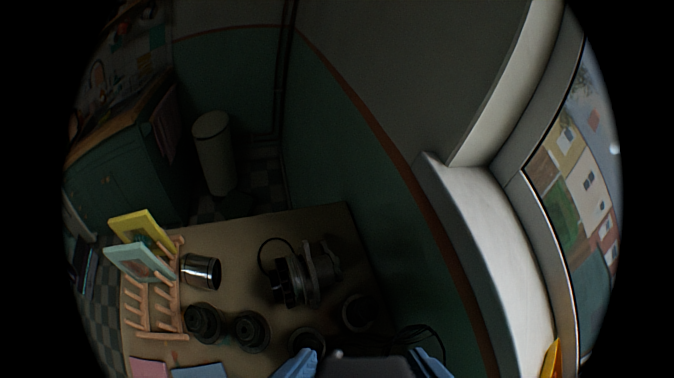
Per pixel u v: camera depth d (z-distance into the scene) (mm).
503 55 94
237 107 1166
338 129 459
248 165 1530
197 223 1085
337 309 300
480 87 132
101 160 278
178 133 825
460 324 177
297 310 280
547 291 138
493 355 120
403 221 279
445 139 190
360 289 332
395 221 297
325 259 278
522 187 201
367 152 351
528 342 83
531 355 73
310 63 624
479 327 149
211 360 178
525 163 205
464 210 161
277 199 1430
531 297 121
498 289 116
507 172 228
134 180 544
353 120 385
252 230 335
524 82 121
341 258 359
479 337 146
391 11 215
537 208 173
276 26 863
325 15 447
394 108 264
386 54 254
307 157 767
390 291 324
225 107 1114
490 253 138
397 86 248
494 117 156
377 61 278
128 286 148
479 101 138
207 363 171
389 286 327
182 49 622
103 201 388
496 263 133
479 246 139
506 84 117
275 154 1645
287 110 1172
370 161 346
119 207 526
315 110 613
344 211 426
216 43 748
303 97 752
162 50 514
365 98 331
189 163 1163
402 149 263
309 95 665
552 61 82
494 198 207
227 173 1166
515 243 167
